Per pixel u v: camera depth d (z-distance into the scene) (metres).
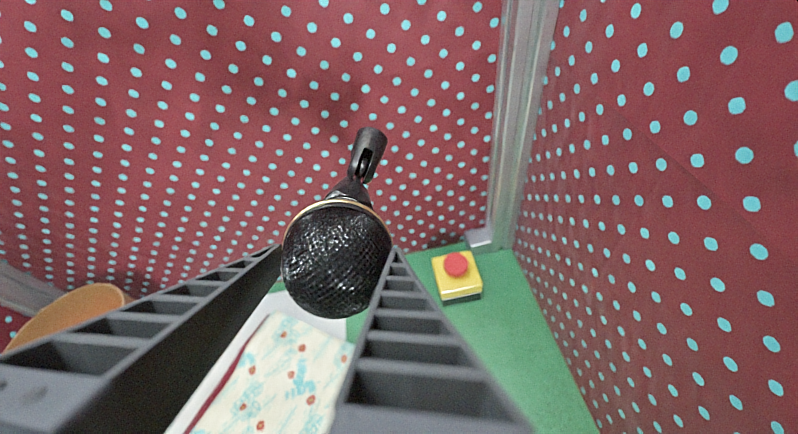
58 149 0.370
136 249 0.513
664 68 0.202
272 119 0.378
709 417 0.227
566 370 0.452
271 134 0.393
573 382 0.441
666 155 0.214
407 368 0.072
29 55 0.298
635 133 0.236
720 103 0.173
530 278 0.527
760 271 0.172
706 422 0.231
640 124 0.230
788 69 0.140
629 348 0.302
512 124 0.383
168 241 0.509
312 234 0.123
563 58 0.304
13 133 0.350
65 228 0.460
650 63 0.211
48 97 0.327
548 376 0.451
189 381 0.095
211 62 0.323
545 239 0.435
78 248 0.494
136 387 0.078
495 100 0.397
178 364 0.091
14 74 0.307
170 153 0.393
